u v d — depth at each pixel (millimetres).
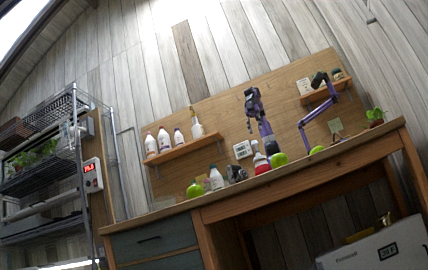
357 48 1567
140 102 2346
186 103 2201
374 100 1633
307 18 2080
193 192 1370
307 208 1671
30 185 2238
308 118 1631
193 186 1383
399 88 1166
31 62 2994
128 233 1396
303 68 1962
